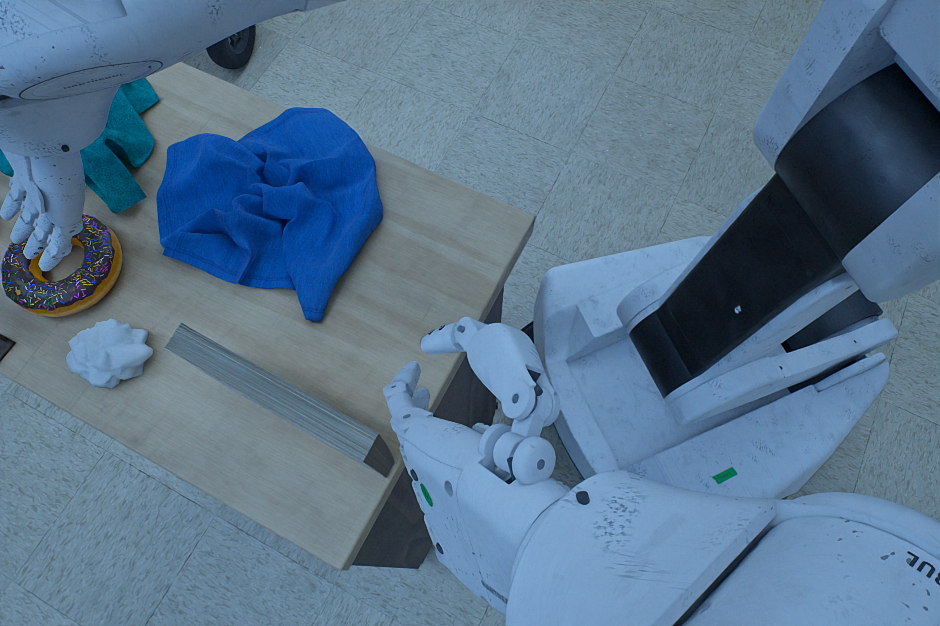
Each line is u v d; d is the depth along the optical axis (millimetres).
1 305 603
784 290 653
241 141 661
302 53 1889
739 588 163
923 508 1382
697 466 1050
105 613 1319
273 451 548
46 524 1387
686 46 1885
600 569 180
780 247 639
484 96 1821
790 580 156
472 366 265
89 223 603
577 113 1795
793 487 1154
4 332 593
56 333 592
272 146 659
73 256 622
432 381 571
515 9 1948
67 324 595
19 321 597
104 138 602
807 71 512
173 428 557
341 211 633
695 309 808
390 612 1314
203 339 475
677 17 1929
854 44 461
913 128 495
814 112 535
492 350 257
